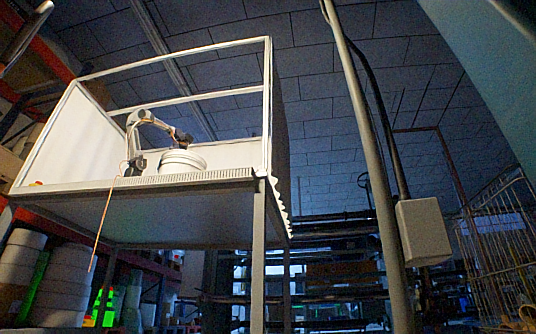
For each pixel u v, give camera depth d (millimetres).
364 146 559
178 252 7021
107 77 4402
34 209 1318
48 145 1500
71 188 1114
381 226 464
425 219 423
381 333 2071
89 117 1869
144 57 4089
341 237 2603
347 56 705
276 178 1123
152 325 3667
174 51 4017
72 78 2700
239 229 1560
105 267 4168
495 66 77
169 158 1505
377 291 1624
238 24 3648
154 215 1392
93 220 1521
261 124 5607
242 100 5001
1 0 1958
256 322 750
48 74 2686
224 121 5524
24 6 3102
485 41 80
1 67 716
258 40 1499
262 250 866
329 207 9477
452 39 100
